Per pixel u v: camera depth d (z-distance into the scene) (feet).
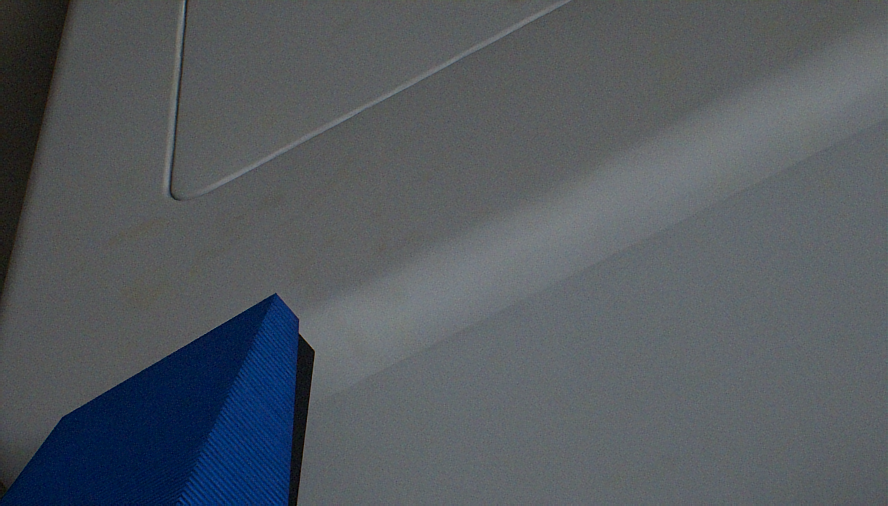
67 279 0.354
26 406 0.321
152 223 0.355
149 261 0.342
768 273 0.292
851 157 0.284
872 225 0.290
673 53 0.306
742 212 0.287
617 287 0.291
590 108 0.305
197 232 0.342
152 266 0.340
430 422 0.301
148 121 0.397
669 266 0.290
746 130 0.283
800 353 0.300
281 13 0.408
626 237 0.287
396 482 0.306
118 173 0.382
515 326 0.293
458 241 0.294
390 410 0.299
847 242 0.291
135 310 0.330
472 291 0.291
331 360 0.295
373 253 0.303
